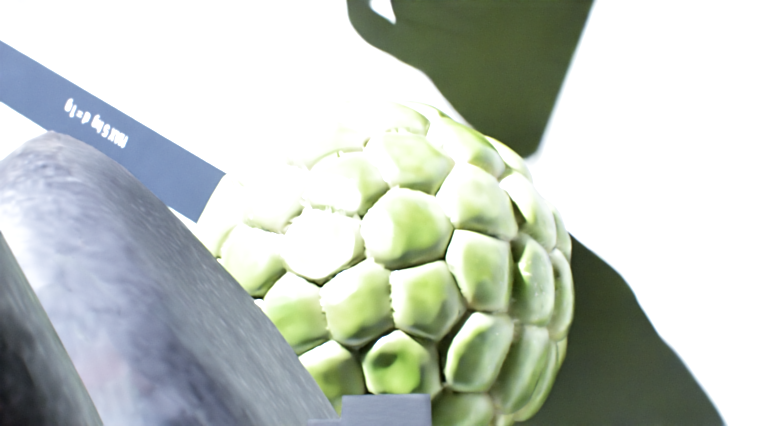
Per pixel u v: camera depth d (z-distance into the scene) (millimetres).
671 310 369
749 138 355
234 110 433
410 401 101
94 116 428
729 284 361
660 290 371
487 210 333
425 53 399
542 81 382
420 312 324
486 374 330
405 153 335
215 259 209
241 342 196
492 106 390
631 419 378
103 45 457
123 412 175
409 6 400
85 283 183
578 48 376
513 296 335
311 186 333
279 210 334
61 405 132
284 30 422
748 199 357
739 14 354
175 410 177
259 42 426
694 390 368
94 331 179
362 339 325
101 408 175
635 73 369
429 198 332
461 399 330
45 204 192
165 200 414
